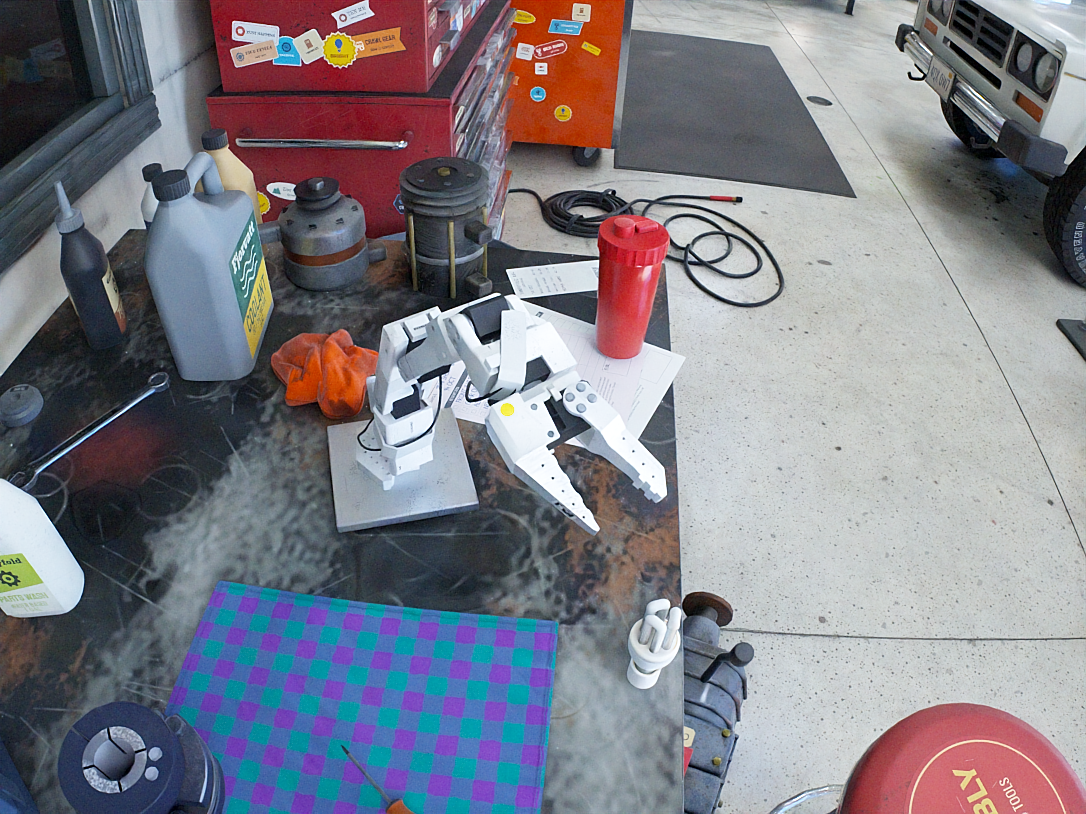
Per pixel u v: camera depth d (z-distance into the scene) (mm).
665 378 976
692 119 3945
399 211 1615
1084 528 1884
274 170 1570
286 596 713
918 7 3604
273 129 1501
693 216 3094
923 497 1978
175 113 1494
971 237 3163
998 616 1676
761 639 1651
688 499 1962
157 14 1335
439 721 625
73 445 841
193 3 1464
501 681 657
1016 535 1871
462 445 855
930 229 3182
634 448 464
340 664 662
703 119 3956
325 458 853
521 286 1120
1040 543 1848
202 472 829
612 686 657
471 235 1013
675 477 849
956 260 2986
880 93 4664
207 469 833
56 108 1941
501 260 1173
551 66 3012
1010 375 2406
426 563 752
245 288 913
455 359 508
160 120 1409
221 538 762
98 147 1221
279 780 574
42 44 1793
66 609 668
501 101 2036
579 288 1121
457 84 1480
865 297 2716
